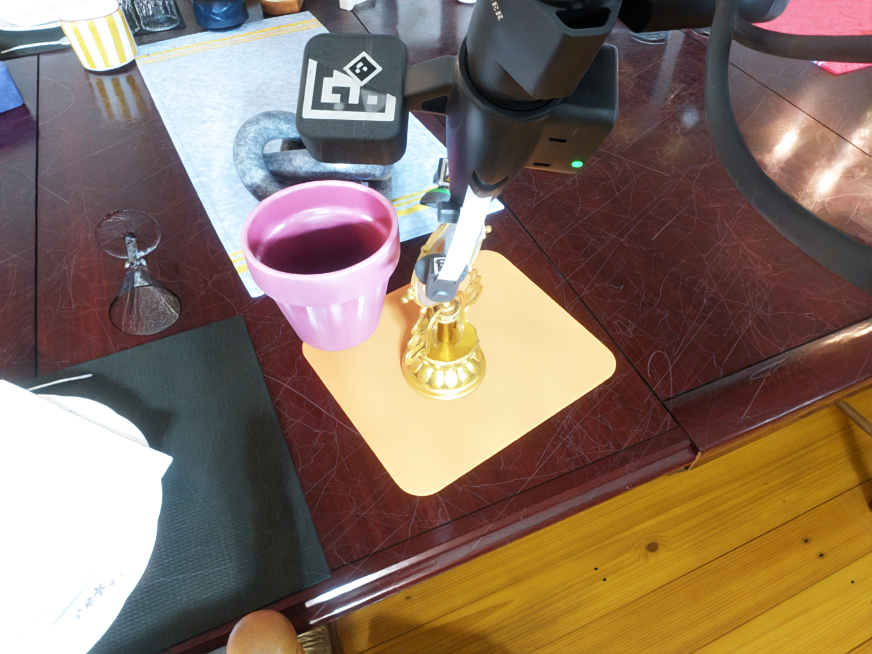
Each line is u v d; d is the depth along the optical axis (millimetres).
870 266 67
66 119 890
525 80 214
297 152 639
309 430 558
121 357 604
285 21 1110
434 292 438
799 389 600
